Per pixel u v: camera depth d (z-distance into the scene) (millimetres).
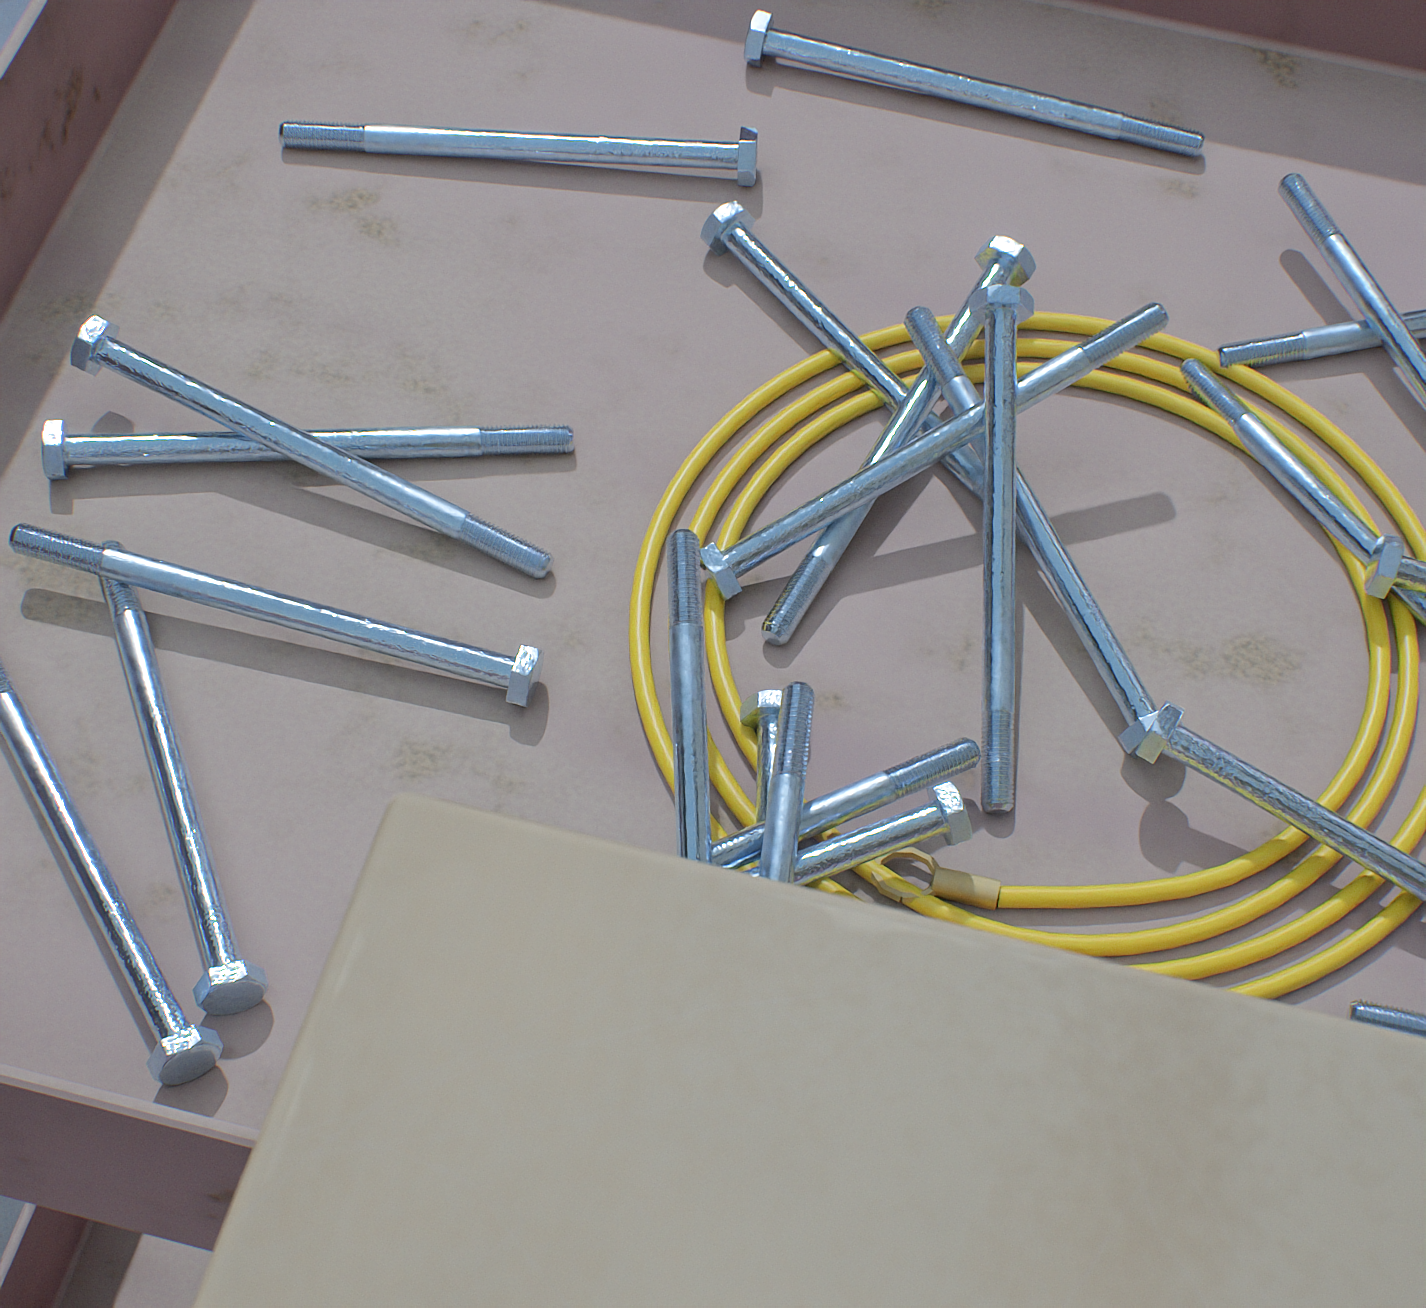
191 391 530
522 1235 183
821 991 194
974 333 550
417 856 199
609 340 563
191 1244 448
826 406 555
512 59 609
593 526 535
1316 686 520
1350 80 616
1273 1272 183
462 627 519
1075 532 539
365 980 193
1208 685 519
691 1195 185
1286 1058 192
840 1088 190
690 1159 186
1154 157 600
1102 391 560
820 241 581
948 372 537
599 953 195
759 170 592
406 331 562
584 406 552
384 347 559
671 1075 190
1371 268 583
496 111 600
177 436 533
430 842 200
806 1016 193
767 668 517
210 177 585
